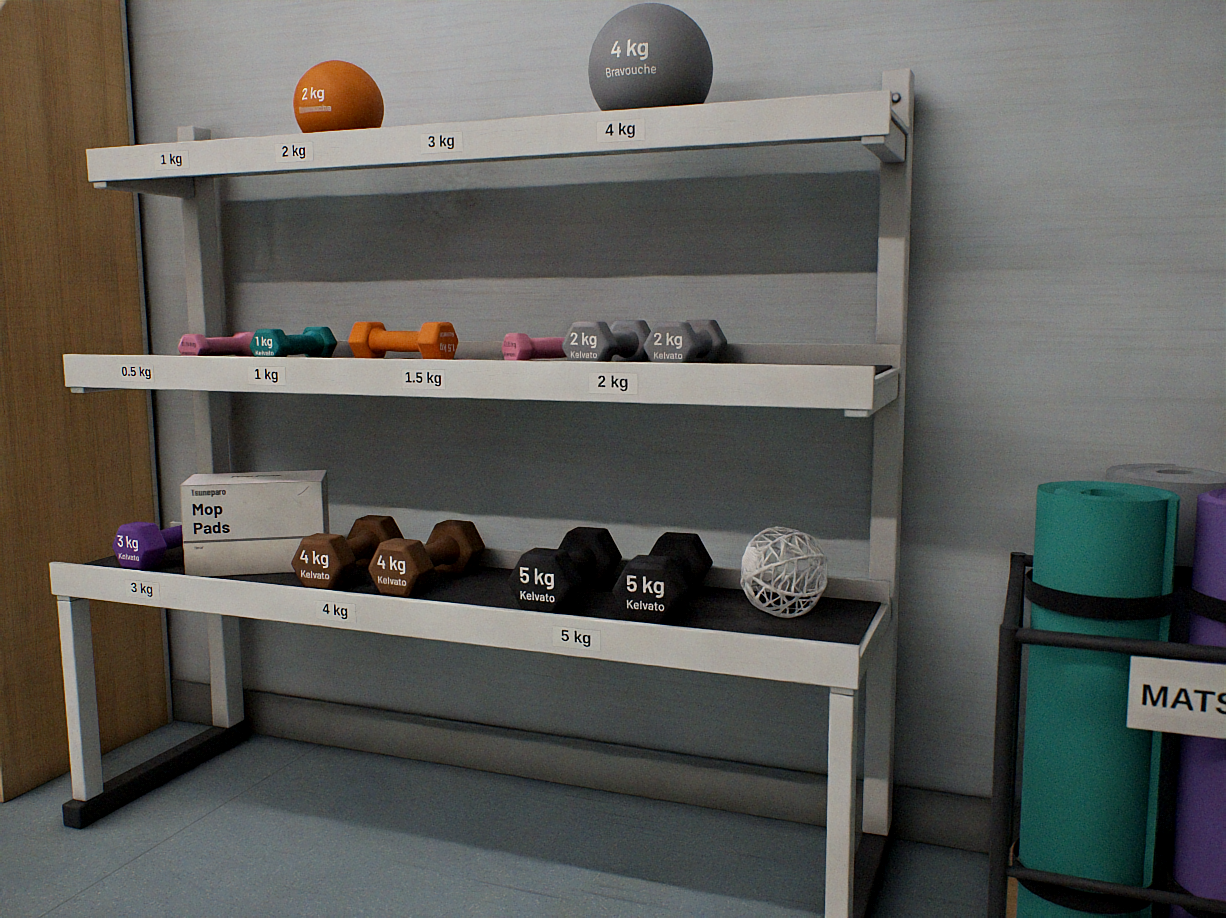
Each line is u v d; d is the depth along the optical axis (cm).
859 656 136.5
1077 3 157.3
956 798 177.8
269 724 227.1
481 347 185.9
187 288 209.9
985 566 172.4
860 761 184.0
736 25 175.0
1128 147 157.5
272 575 180.0
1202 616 129.1
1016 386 167.2
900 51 166.7
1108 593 127.8
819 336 176.9
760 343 168.7
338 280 208.0
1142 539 126.8
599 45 157.7
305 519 180.7
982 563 172.5
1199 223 155.5
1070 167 160.5
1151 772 132.4
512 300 195.6
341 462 213.4
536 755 205.0
